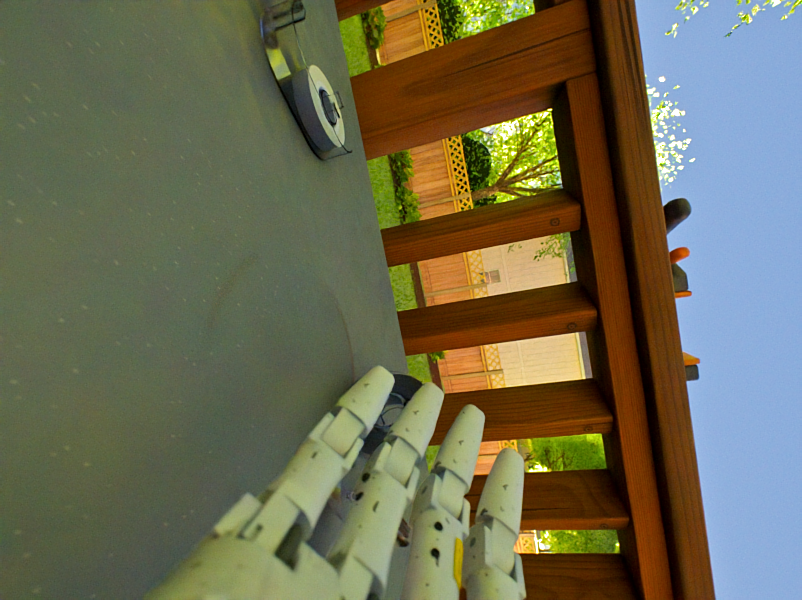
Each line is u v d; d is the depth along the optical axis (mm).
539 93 432
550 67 410
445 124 472
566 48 404
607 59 378
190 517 114
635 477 446
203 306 135
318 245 244
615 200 413
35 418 81
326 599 52
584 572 520
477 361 7894
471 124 490
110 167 109
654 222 385
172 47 143
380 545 75
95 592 86
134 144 118
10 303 80
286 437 171
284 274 195
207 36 166
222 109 167
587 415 459
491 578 88
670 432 407
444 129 489
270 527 63
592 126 408
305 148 251
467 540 105
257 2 220
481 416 133
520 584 93
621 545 530
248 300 162
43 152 92
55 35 100
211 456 127
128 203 113
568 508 487
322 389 214
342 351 252
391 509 85
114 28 119
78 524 85
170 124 135
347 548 70
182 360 122
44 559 78
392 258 496
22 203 86
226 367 141
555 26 404
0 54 87
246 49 198
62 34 102
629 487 449
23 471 78
